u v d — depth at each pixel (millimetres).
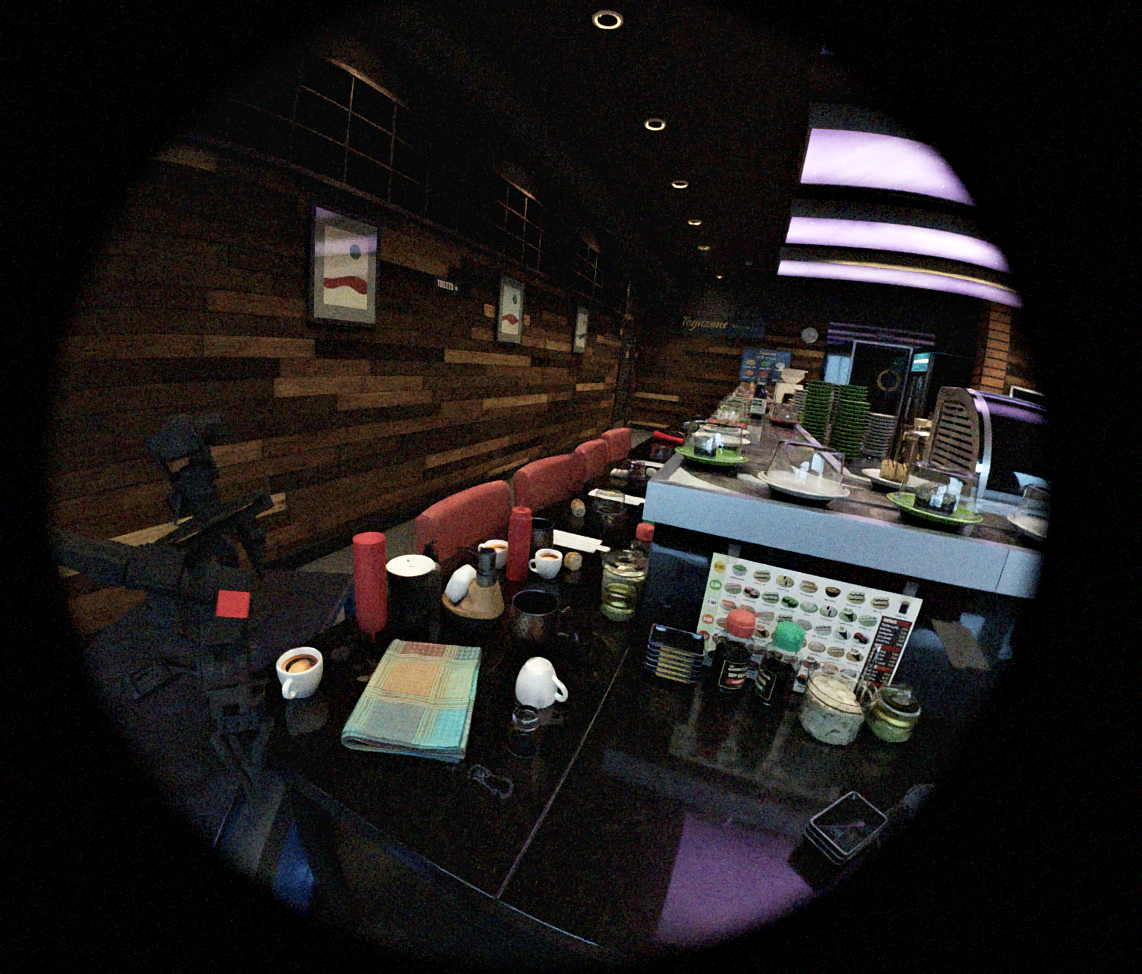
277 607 960
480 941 822
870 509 705
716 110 2618
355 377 2594
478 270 3508
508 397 4328
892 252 4793
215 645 407
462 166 2986
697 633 777
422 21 1620
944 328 6573
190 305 1680
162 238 1507
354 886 911
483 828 465
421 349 3073
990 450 838
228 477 1986
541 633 746
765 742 612
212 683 400
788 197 3846
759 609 723
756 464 980
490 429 4123
